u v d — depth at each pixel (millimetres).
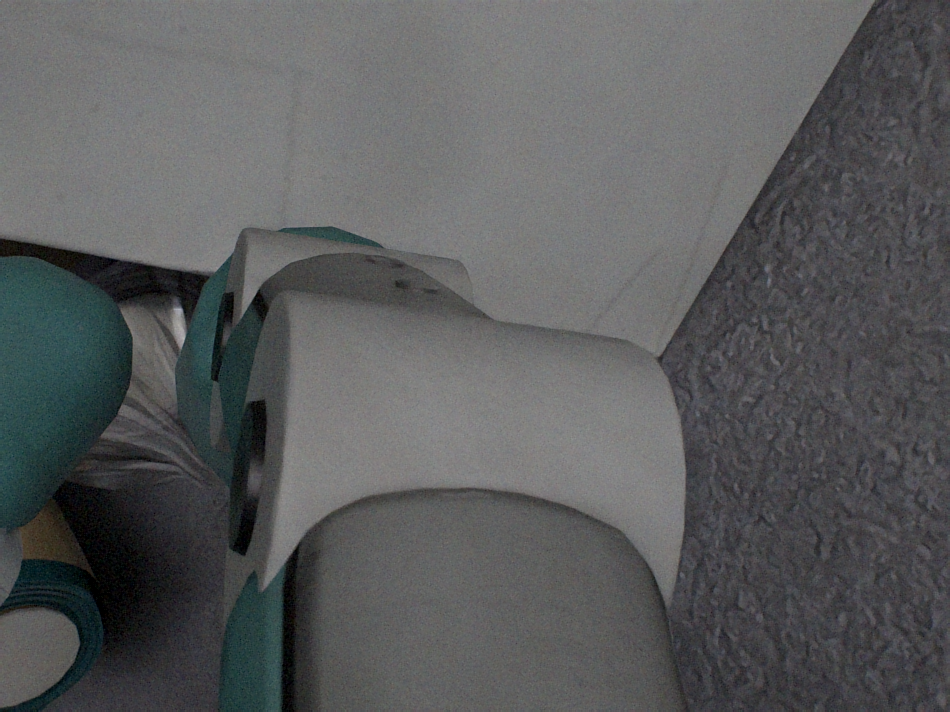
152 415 469
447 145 312
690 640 403
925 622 347
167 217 283
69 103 256
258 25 268
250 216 294
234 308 75
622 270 371
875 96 376
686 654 404
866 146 377
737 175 373
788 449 385
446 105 305
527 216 339
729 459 400
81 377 101
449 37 294
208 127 275
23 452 98
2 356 97
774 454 388
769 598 384
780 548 383
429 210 321
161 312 439
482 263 340
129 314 433
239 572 50
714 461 404
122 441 690
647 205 361
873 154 375
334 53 281
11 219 264
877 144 374
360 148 299
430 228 324
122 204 275
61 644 504
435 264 77
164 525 648
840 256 379
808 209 389
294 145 289
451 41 295
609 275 369
